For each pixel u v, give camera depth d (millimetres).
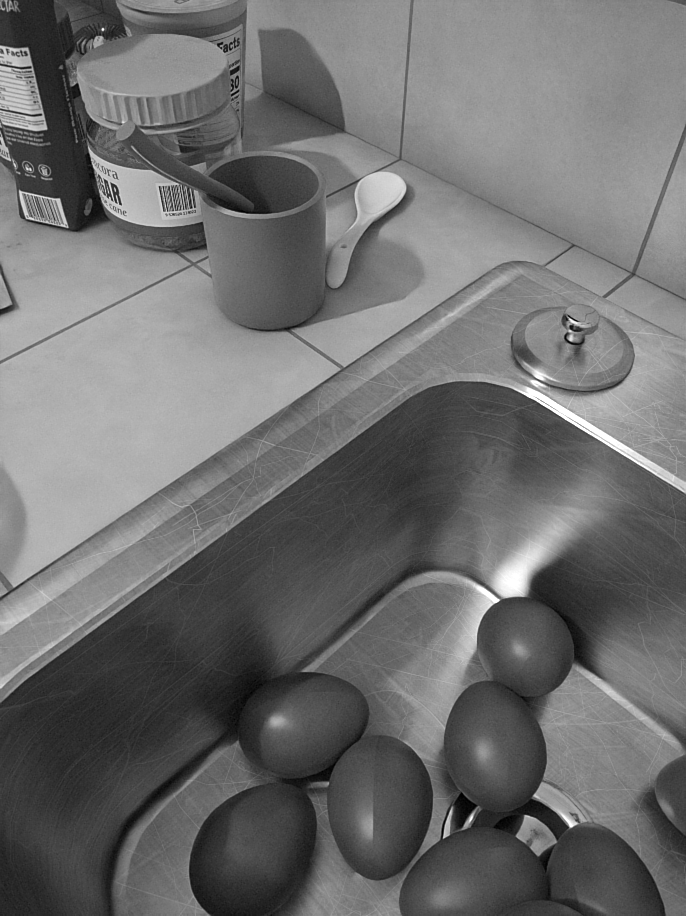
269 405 415
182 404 414
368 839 383
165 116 439
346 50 575
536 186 517
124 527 354
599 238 504
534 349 433
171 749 430
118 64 455
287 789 415
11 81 450
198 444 395
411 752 423
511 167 524
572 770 463
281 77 643
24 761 328
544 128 489
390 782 398
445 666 506
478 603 538
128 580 338
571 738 476
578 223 509
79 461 386
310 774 433
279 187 452
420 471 475
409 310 471
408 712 485
